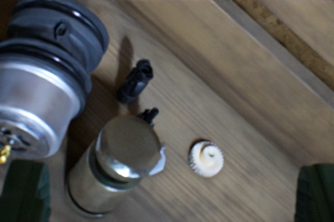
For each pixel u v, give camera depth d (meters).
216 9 0.758
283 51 0.758
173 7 0.791
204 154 0.767
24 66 0.667
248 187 0.787
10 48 0.683
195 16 0.780
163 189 0.752
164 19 0.808
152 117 0.729
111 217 0.718
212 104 0.820
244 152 0.806
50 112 0.659
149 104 0.792
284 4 0.706
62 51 0.679
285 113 0.784
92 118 0.761
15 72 0.667
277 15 0.718
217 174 0.781
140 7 0.819
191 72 0.830
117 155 0.634
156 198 0.744
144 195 0.741
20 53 0.674
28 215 0.219
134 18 0.834
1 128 0.658
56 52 0.679
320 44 0.708
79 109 0.704
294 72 0.750
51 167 0.721
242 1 0.962
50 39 0.696
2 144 0.685
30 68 0.667
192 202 0.756
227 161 0.793
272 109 0.792
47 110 0.658
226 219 0.761
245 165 0.799
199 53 0.807
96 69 0.789
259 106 0.800
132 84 0.753
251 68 0.776
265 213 0.780
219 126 0.810
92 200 0.680
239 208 0.772
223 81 0.810
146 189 0.745
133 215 0.727
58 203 0.706
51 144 0.670
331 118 0.752
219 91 0.822
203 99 0.819
